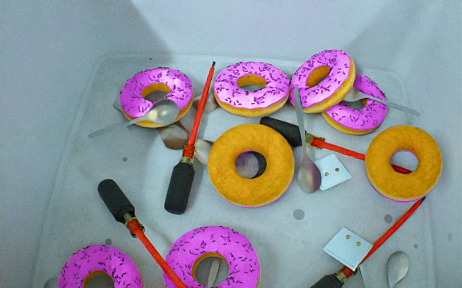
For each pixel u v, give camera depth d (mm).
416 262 377
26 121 356
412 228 401
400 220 397
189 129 474
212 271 372
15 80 328
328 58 456
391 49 492
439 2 390
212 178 404
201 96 481
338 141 466
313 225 406
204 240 360
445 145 385
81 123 478
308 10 452
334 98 423
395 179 381
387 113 492
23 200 350
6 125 318
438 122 406
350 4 435
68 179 432
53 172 420
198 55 539
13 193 331
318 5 443
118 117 483
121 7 462
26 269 343
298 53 522
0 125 307
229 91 449
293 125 447
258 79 488
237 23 482
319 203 421
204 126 476
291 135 440
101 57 536
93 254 348
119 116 484
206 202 421
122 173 438
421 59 457
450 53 377
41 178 390
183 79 474
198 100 488
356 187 431
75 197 419
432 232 389
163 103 430
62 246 384
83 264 341
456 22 358
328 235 399
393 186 380
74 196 420
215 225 406
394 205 418
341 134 472
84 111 489
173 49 531
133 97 448
